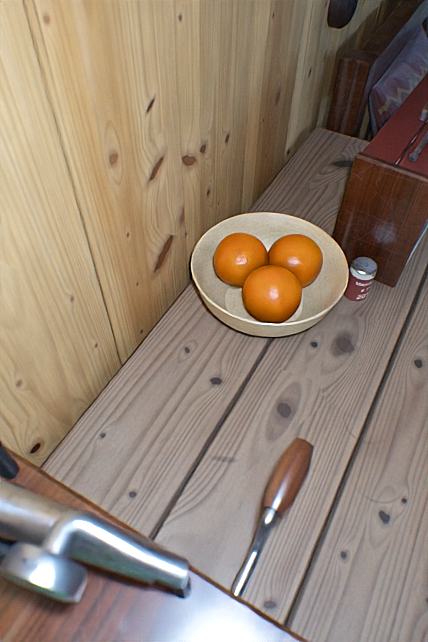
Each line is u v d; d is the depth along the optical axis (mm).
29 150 354
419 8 1104
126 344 641
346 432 548
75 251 454
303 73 824
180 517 488
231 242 596
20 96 328
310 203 806
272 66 692
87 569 315
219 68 557
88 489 505
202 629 295
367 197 604
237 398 577
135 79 430
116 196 477
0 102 316
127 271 557
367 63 872
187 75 508
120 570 262
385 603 442
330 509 497
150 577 258
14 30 304
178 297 675
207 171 640
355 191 608
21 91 327
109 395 575
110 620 297
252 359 609
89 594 306
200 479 513
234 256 589
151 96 461
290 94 807
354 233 653
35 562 225
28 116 341
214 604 303
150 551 261
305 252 590
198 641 291
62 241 431
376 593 447
